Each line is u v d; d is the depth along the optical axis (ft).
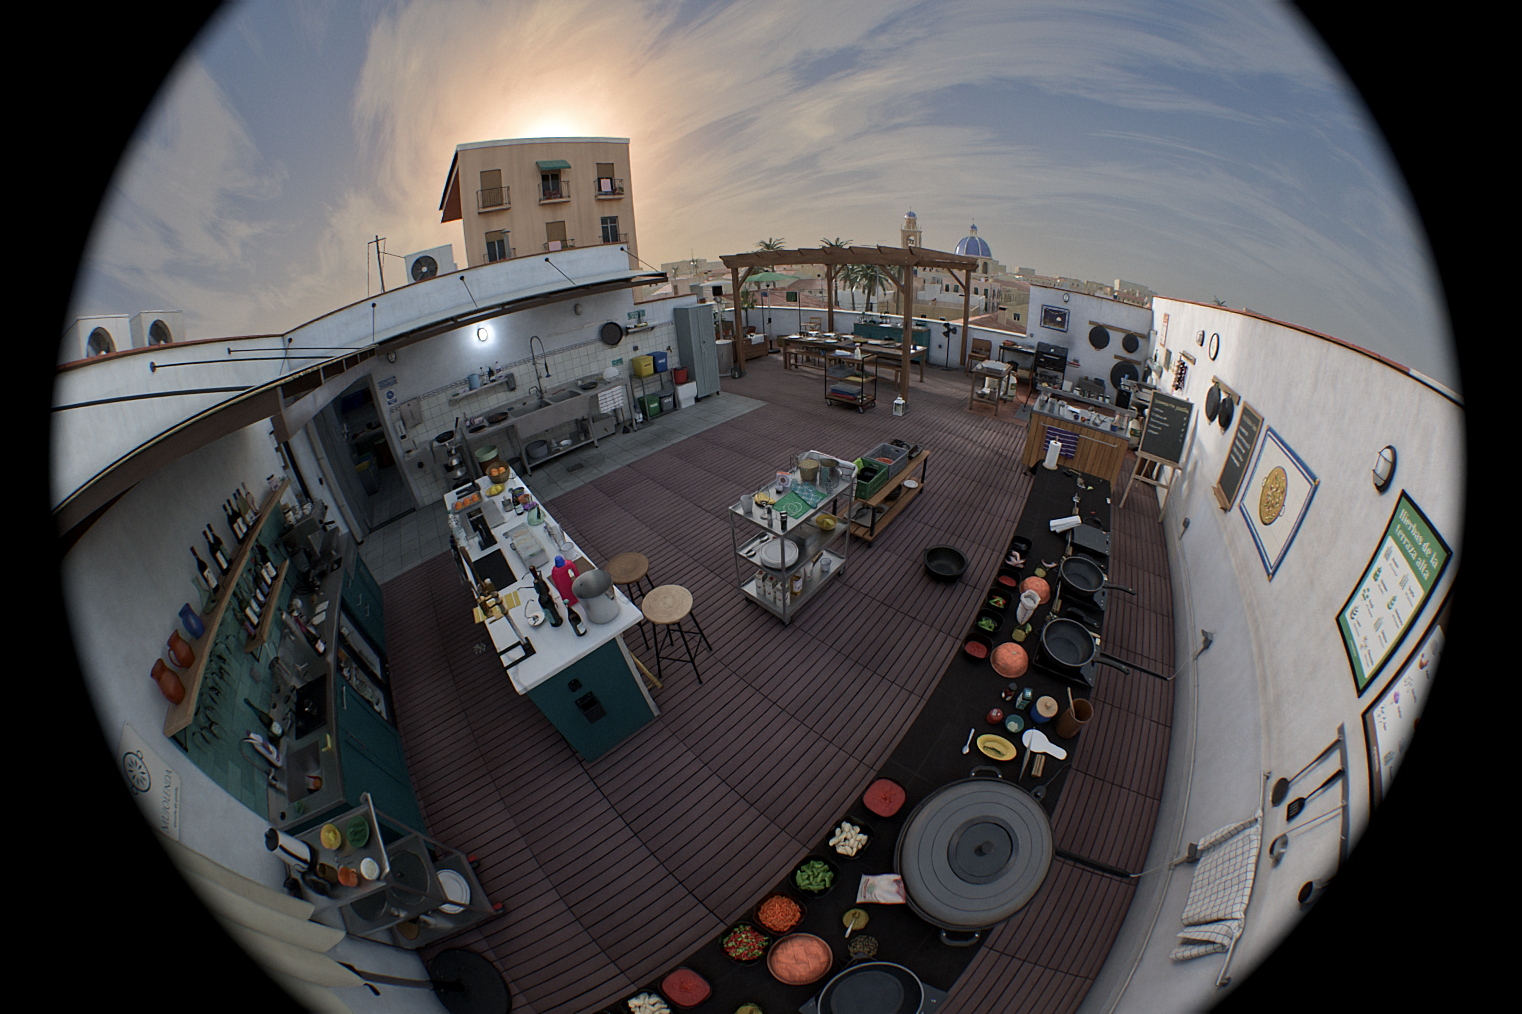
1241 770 1.623
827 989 1.469
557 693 5.315
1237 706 2.593
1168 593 7.719
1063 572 6.323
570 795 5.472
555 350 18.639
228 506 3.553
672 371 22.852
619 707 6.432
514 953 2.253
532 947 2.485
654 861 4.482
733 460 17.576
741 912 3.680
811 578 10.080
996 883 2.080
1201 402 8.482
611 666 6.053
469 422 16.228
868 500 11.330
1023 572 6.891
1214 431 7.139
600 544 12.723
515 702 7.262
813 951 1.976
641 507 14.640
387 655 7.719
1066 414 12.875
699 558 11.961
